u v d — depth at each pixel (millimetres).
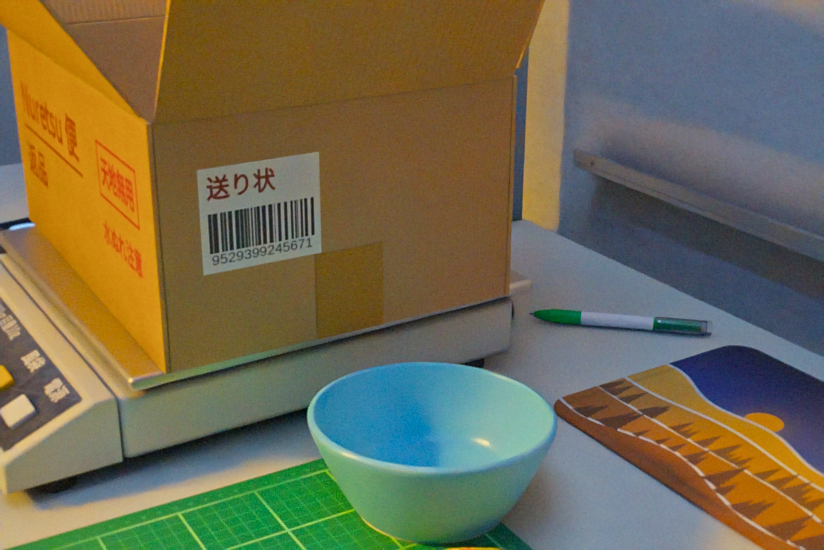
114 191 772
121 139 737
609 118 1201
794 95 999
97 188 808
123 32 1007
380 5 703
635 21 1142
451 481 656
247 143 726
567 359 941
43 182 947
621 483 773
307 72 716
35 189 978
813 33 970
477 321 895
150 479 775
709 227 1112
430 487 659
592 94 1216
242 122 720
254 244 751
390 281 813
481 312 895
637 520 733
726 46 1052
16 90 972
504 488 678
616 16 1163
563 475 781
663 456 800
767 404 868
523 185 1234
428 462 770
